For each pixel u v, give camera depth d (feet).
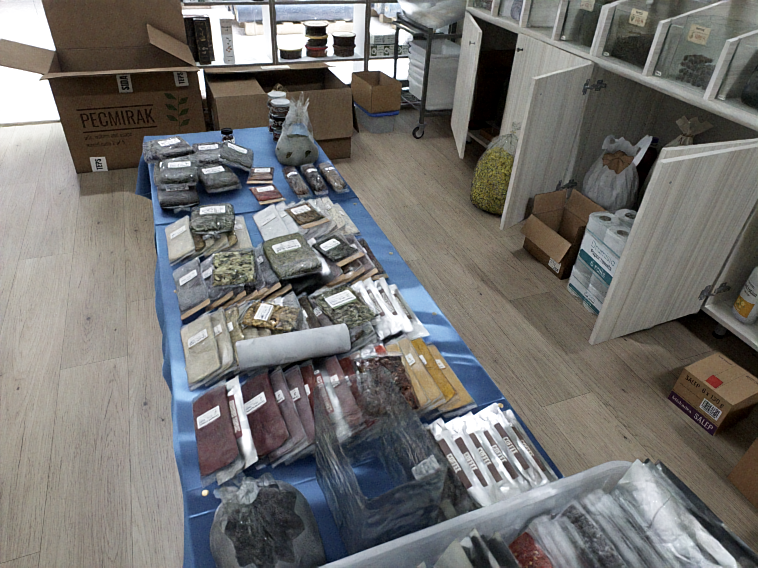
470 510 2.512
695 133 6.987
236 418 2.878
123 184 8.649
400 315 3.624
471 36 8.674
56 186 8.483
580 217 7.330
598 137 7.654
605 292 6.379
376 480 2.731
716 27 6.169
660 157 4.642
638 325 5.717
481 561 1.817
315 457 2.822
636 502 2.042
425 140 10.807
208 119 10.785
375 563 1.949
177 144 5.471
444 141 10.815
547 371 5.720
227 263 3.892
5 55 8.048
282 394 3.006
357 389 3.071
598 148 7.777
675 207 4.768
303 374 3.158
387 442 2.921
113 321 6.013
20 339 5.713
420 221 8.165
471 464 2.715
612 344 6.120
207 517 2.529
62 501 4.278
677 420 5.266
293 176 5.264
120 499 4.316
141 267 6.860
